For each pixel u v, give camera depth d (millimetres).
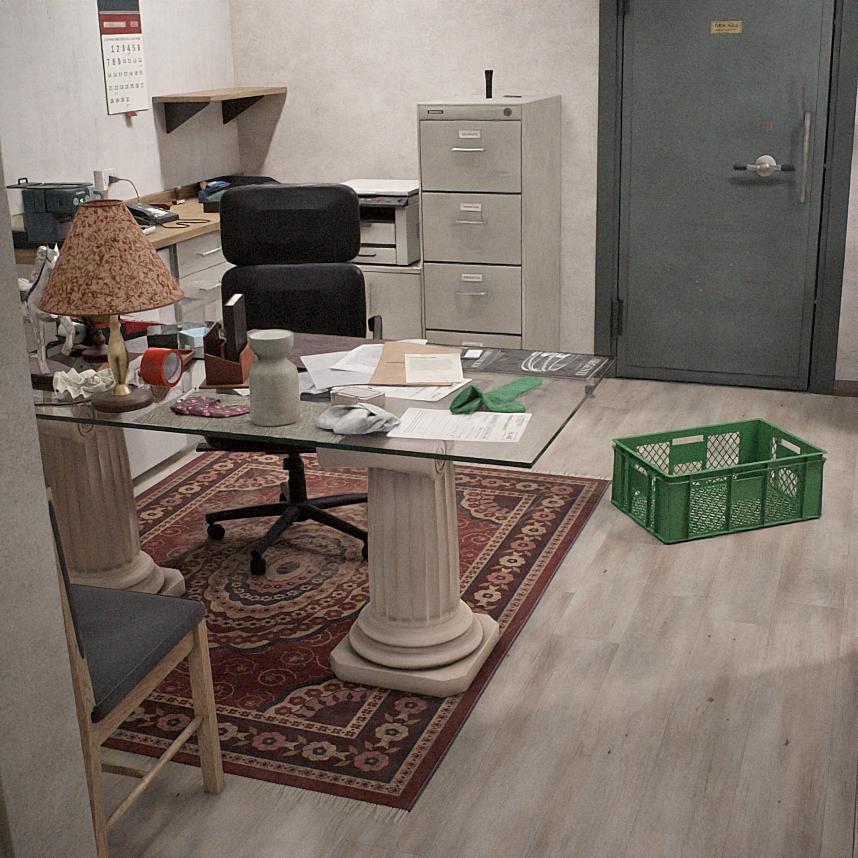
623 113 5387
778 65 5096
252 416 2795
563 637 3361
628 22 5259
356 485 4502
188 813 2638
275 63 5882
